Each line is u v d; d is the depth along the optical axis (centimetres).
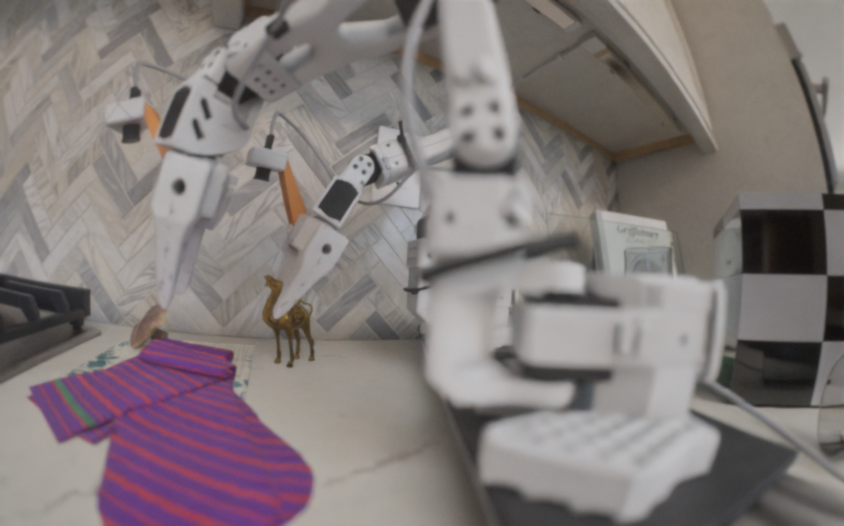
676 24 51.4
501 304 33.0
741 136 46.3
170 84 30.1
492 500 7.5
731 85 46.3
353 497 11.1
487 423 12.9
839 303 10.2
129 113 14.0
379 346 41.7
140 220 29.2
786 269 15.0
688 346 8.8
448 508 10.9
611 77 47.5
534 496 7.4
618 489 6.0
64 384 10.1
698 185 58.3
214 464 10.4
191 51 31.1
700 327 8.8
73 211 23.6
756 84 39.8
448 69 10.2
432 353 10.7
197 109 14.1
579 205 69.7
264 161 24.8
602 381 10.1
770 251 16.3
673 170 64.7
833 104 87.9
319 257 26.0
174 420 12.8
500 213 9.9
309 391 22.9
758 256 17.2
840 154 130.1
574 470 6.8
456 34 10.2
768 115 38.7
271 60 14.8
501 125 9.5
